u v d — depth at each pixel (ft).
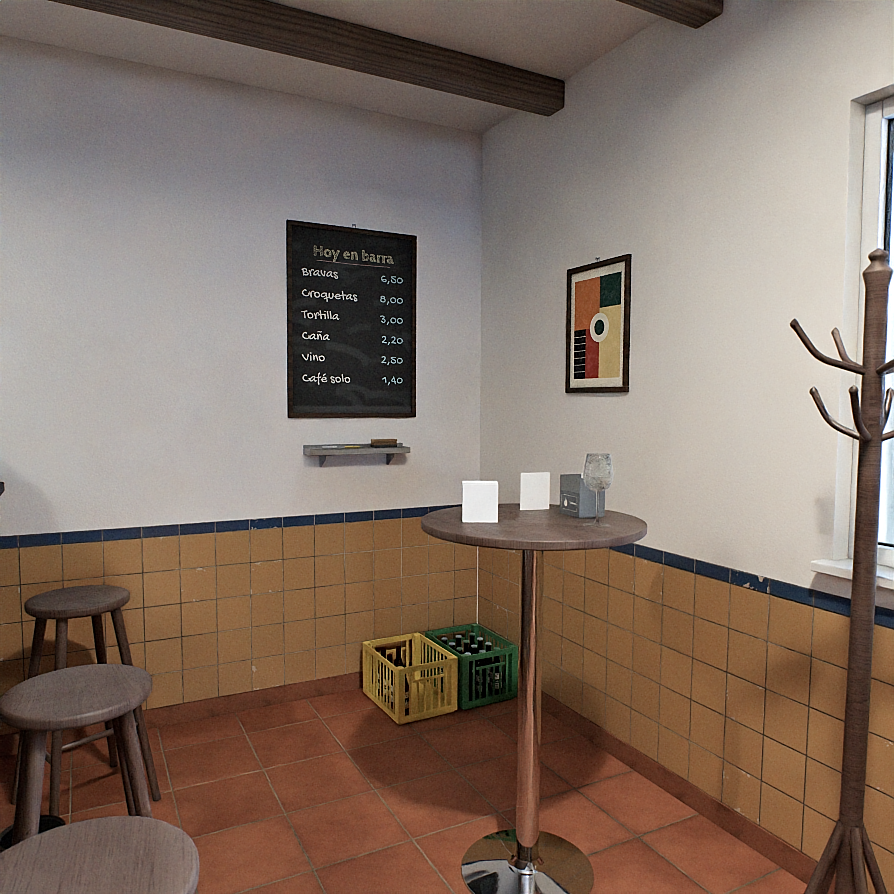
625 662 9.042
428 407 11.725
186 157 9.731
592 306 9.421
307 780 8.629
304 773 8.792
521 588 6.741
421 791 8.408
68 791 8.305
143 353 9.633
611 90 9.008
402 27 8.477
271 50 8.262
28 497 9.091
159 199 9.604
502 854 7.137
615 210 9.007
